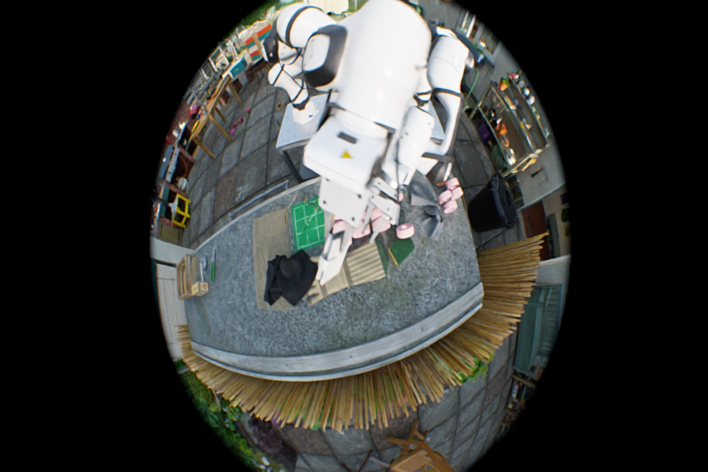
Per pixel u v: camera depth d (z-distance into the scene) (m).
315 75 0.116
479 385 1.013
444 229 0.588
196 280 0.518
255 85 1.788
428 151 0.346
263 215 0.598
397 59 0.078
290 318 0.528
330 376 0.481
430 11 0.885
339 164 0.112
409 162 0.317
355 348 0.495
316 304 0.540
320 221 0.592
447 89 0.237
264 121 1.538
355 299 0.544
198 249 0.573
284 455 0.638
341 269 0.545
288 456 0.666
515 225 1.333
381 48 0.072
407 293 0.545
